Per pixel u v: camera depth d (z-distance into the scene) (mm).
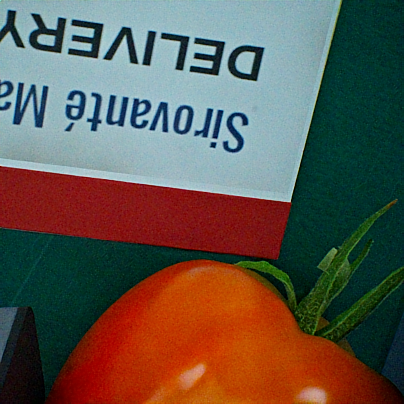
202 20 197
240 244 215
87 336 193
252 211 212
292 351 175
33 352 191
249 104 204
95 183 206
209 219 212
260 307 178
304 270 221
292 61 202
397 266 224
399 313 229
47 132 201
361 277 224
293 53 201
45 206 207
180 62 199
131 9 194
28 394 186
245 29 198
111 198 208
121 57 197
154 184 208
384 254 222
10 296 216
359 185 215
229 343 174
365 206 217
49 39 195
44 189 205
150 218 210
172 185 209
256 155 208
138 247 215
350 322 191
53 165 204
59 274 215
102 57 197
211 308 178
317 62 202
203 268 188
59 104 199
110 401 177
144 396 174
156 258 216
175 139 205
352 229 219
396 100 209
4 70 196
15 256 213
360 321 192
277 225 214
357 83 207
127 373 177
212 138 206
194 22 197
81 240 213
